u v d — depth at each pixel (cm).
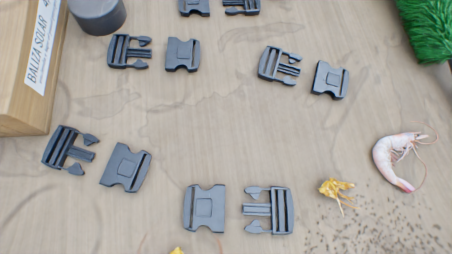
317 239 33.8
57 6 39.4
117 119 37.4
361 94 41.6
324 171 36.9
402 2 44.8
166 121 37.8
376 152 37.0
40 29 34.8
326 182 34.2
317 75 40.7
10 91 28.9
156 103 38.7
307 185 36.1
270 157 37.1
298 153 37.5
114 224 32.7
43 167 34.4
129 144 36.3
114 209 33.4
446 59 41.9
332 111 40.2
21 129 32.8
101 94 38.6
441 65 44.6
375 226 34.7
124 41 41.9
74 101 37.9
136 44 41.9
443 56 41.3
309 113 39.8
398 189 36.7
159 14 44.2
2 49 30.6
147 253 31.9
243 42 43.4
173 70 39.9
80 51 40.8
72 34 41.8
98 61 40.4
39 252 31.1
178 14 44.4
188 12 43.3
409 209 35.8
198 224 32.2
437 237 34.8
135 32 42.6
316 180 36.4
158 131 37.2
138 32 42.7
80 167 34.3
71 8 38.1
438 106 41.8
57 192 33.5
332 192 34.4
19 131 33.5
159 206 33.9
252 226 32.8
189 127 37.8
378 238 34.2
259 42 43.6
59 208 32.9
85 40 41.6
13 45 30.9
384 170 36.4
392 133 39.6
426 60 44.9
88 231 32.2
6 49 30.6
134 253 31.8
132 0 44.9
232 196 34.9
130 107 38.2
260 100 40.0
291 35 44.5
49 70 36.7
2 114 28.0
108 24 40.3
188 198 33.2
